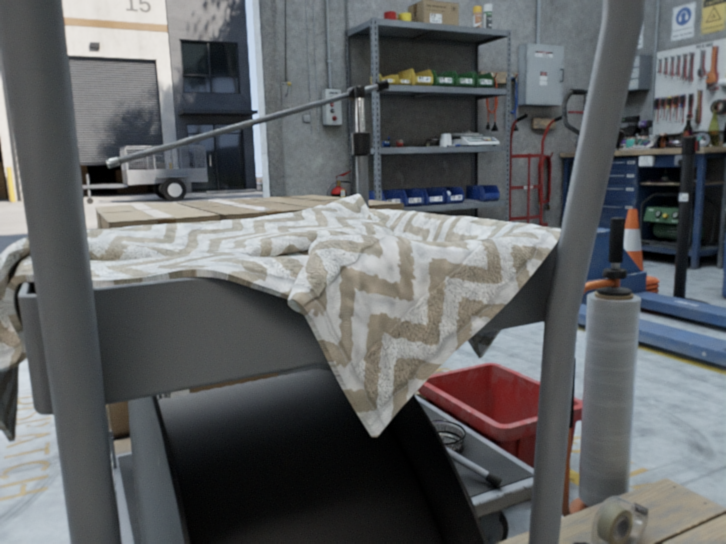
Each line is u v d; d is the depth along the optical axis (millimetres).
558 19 5241
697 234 4360
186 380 305
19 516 1493
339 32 4346
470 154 5025
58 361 253
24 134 218
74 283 244
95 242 380
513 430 1416
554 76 5166
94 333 260
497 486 1196
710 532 1155
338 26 4336
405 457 518
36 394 277
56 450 1841
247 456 484
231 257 350
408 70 4260
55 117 220
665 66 5040
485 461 1311
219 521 434
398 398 313
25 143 219
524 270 368
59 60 215
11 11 203
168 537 454
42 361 274
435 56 4736
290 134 4290
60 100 219
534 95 5097
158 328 295
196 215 1713
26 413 2133
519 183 5309
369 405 300
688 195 3237
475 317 346
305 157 4366
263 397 569
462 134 4619
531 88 5072
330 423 530
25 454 1822
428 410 1589
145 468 594
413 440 501
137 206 2205
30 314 270
